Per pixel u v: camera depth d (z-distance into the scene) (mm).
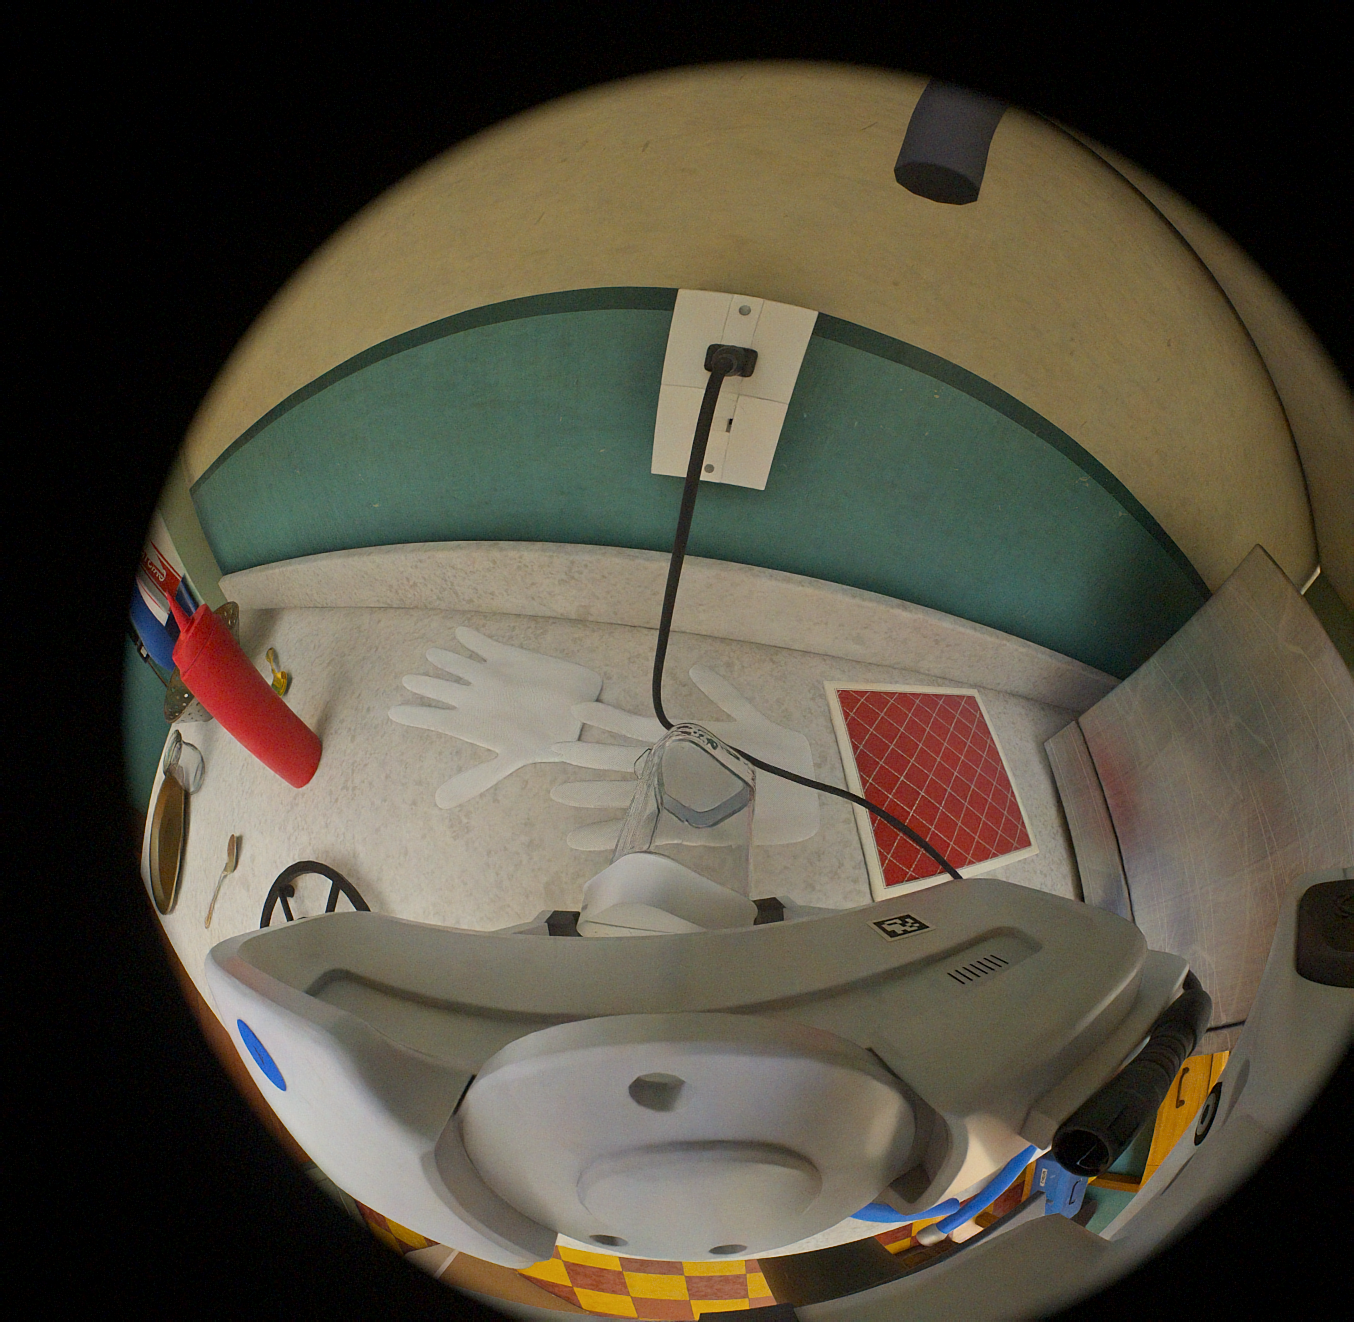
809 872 235
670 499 239
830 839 251
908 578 302
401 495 178
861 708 314
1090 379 129
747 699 296
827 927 83
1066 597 304
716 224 78
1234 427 88
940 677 370
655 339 140
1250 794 119
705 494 238
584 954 65
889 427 194
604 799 222
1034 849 281
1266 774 107
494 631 267
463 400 137
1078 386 137
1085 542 247
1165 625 313
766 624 309
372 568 199
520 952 60
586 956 64
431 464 168
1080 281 68
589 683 262
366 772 170
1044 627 341
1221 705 153
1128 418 141
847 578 305
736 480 198
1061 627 339
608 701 263
